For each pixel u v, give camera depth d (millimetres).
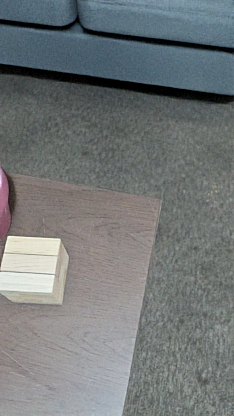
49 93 1307
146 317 939
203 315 938
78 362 490
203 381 867
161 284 977
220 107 1259
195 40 918
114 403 466
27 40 1071
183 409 841
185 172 1139
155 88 1306
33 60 1136
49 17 949
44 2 913
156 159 1164
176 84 1099
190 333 918
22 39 1071
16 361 492
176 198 1097
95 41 1022
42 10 934
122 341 501
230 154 1167
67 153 1183
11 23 1040
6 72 1360
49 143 1203
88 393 472
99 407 465
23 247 488
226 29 873
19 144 1204
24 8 941
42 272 472
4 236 577
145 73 1087
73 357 493
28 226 584
